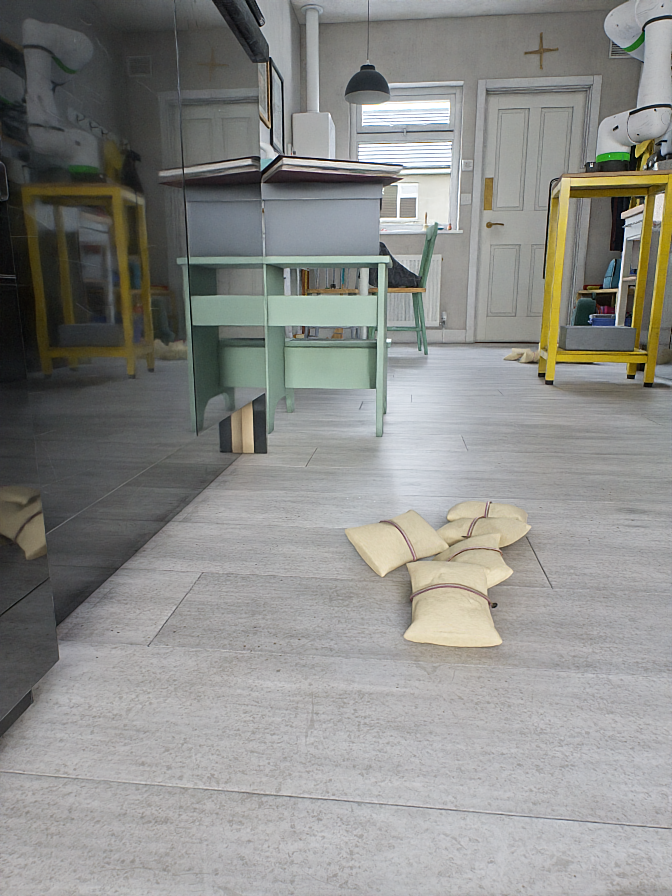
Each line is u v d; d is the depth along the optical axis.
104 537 0.825
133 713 0.569
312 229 1.621
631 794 0.476
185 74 0.911
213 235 1.061
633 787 0.483
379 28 5.030
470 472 1.369
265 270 1.658
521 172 5.243
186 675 0.627
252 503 1.159
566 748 0.525
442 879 0.406
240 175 1.221
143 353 0.790
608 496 1.201
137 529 0.928
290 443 1.646
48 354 0.579
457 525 0.938
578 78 4.946
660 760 0.511
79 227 0.628
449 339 5.522
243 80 1.225
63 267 0.601
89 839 0.436
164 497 1.031
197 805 0.465
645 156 4.490
